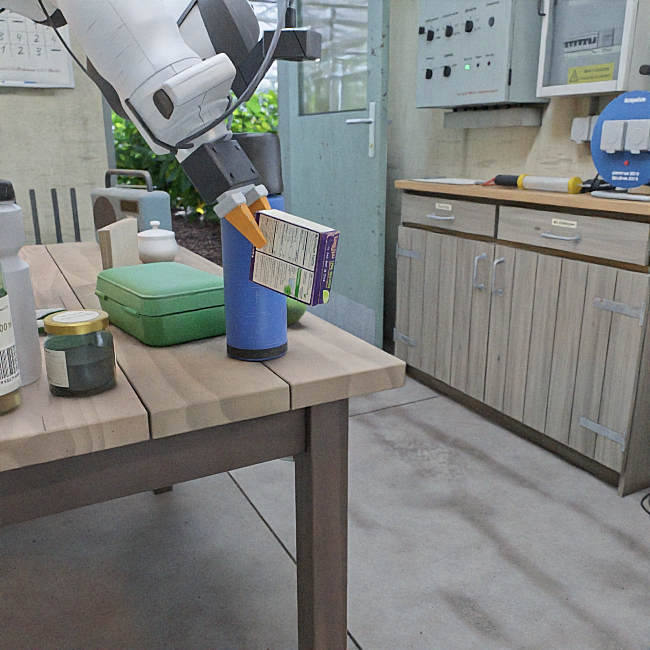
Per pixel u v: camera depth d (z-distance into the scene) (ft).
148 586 4.841
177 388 2.240
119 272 2.996
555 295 6.319
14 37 9.111
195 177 1.927
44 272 4.241
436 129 9.044
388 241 10.538
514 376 6.993
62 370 2.121
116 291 2.843
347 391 2.398
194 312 2.713
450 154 8.847
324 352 2.612
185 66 1.877
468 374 7.698
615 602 4.654
